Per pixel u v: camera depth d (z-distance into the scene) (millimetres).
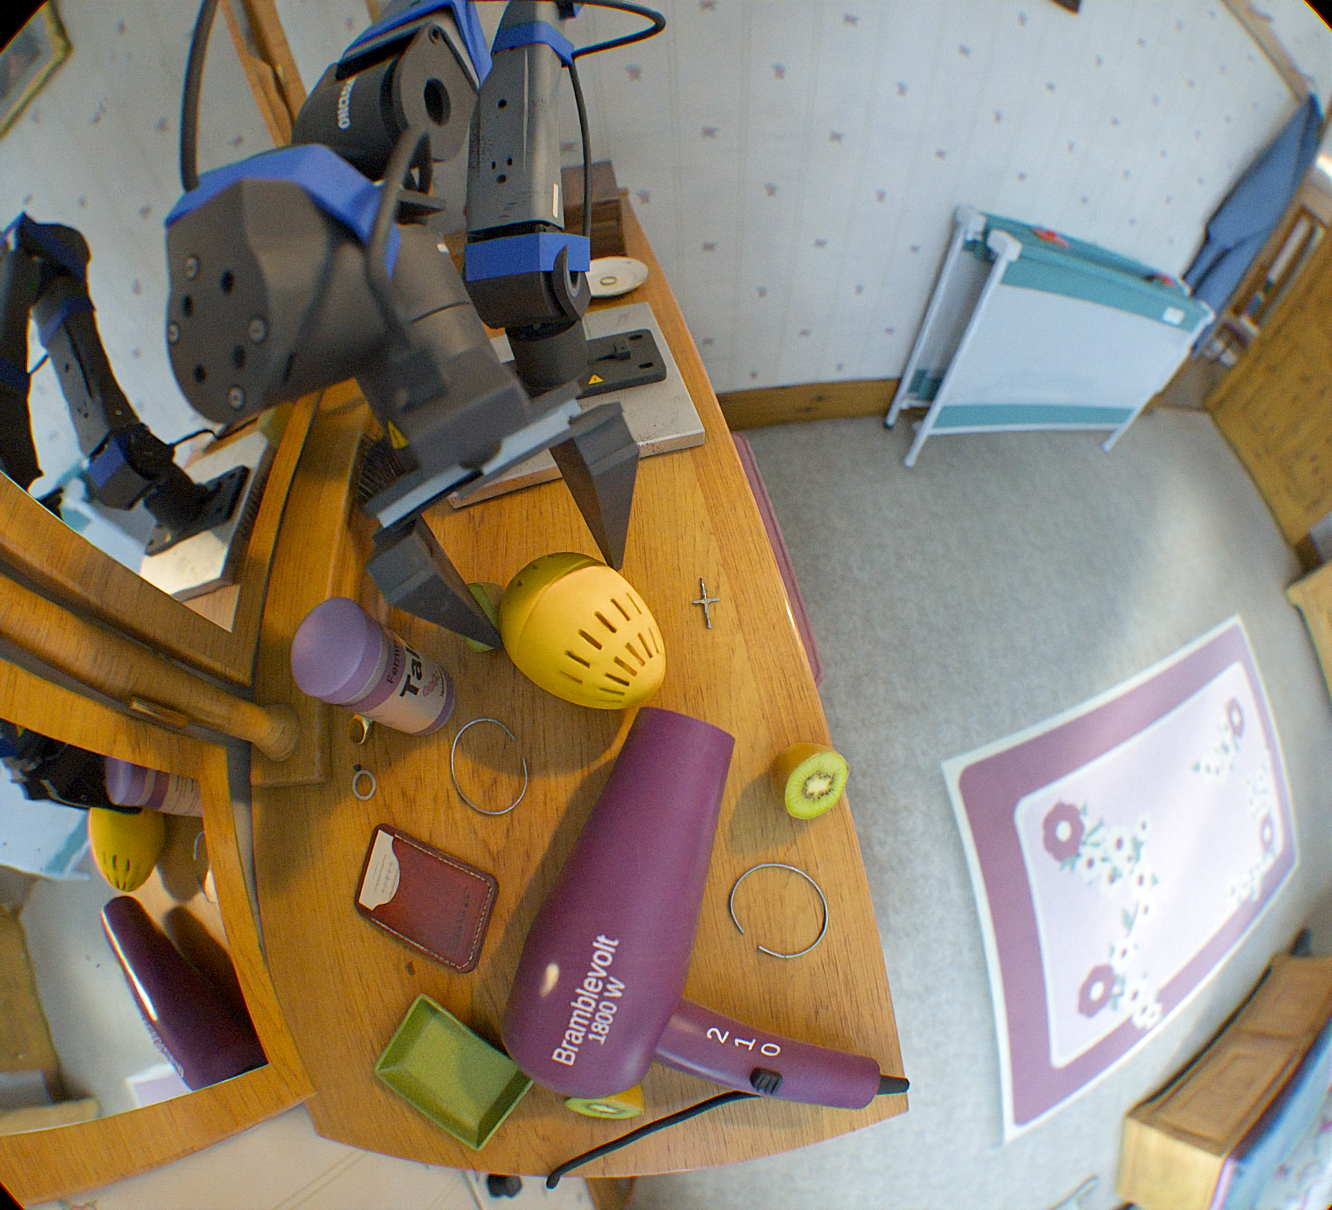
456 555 349
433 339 154
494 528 357
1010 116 498
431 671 274
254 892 257
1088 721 972
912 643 1090
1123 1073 542
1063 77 361
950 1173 527
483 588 287
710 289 938
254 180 59
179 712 178
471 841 267
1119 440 1385
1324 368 631
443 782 282
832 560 1186
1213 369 1780
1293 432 968
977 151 600
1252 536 1199
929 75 455
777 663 307
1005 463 1315
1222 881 708
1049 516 1231
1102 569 1152
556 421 184
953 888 857
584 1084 148
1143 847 815
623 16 369
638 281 477
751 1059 174
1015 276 710
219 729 212
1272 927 567
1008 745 971
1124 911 756
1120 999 651
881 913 852
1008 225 678
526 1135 184
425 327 151
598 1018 161
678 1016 185
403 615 331
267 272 74
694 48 439
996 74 414
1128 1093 502
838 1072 173
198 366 86
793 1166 602
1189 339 801
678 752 219
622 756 231
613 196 447
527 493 369
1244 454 1350
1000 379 1009
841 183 710
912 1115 632
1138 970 674
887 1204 511
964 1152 552
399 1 78
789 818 268
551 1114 192
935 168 657
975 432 1368
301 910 241
